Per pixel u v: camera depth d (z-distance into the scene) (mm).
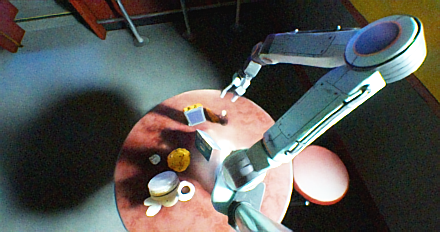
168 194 525
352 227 1444
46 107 2005
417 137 1016
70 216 1513
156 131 704
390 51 170
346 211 1495
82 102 2027
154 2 2342
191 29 2534
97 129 1872
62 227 1477
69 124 1904
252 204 410
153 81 2145
